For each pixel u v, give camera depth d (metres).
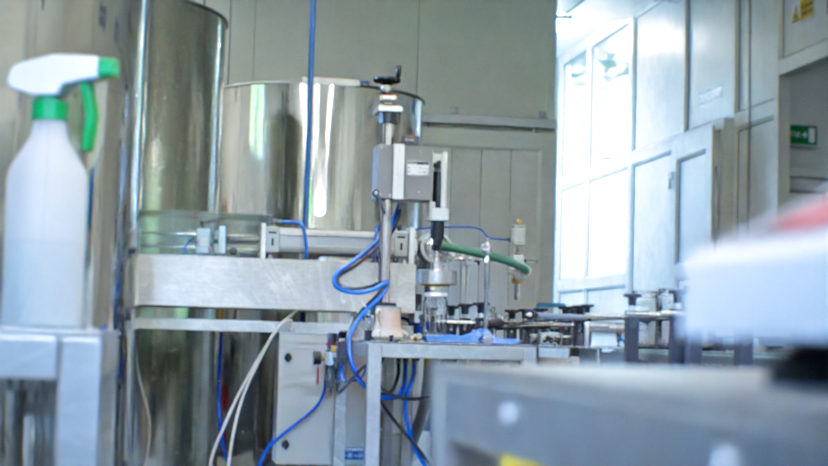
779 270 0.398
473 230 9.696
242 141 7.679
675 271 9.767
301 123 7.585
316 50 9.656
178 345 5.731
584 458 0.488
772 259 0.403
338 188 7.590
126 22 3.710
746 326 0.420
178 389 5.729
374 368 4.116
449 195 9.684
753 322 0.415
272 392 7.523
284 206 7.569
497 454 0.623
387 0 9.745
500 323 4.996
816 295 0.375
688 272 0.467
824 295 0.371
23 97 3.406
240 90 7.709
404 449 5.033
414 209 7.934
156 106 5.656
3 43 3.375
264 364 7.542
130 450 3.815
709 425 0.380
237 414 4.828
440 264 4.534
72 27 3.514
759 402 0.355
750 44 8.829
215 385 7.701
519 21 9.875
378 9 9.733
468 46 9.813
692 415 0.392
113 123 3.655
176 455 5.716
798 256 0.387
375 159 4.519
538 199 9.766
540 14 9.900
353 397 4.935
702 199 9.329
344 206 7.595
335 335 4.707
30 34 3.421
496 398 0.628
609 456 0.462
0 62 3.368
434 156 4.592
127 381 3.765
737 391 0.400
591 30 12.003
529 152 9.780
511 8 9.871
